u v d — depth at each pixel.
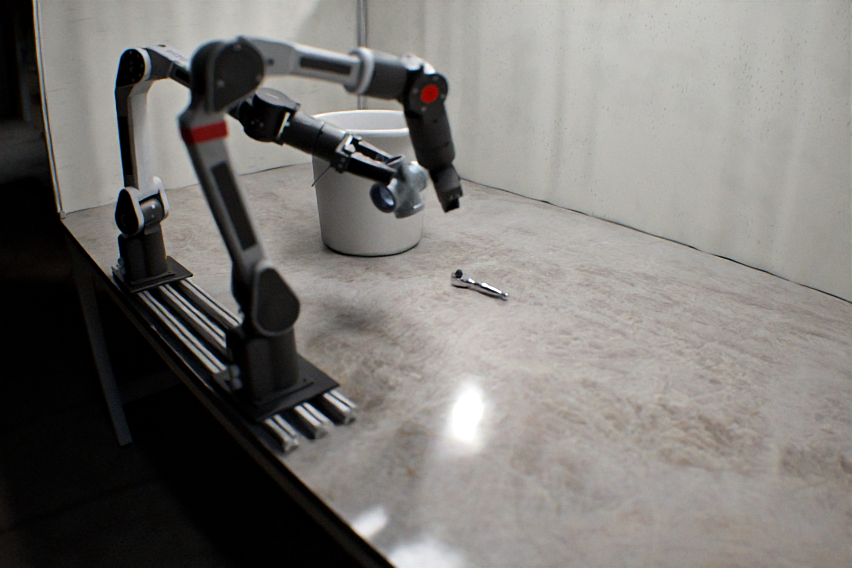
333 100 2.066
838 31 0.951
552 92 1.547
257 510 1.646
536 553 0.549
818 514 0.562
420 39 1.839
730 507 0.590
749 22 1.093
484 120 1.744
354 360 0.882
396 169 0.908
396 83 0.691
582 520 0.589
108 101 1.524
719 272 1.221
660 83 1.301
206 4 1.617
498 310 1.040
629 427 0.734
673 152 1.333
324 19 1.916
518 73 1.604
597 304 1.067
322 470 0.660
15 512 1.519
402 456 0.687
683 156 1.319
